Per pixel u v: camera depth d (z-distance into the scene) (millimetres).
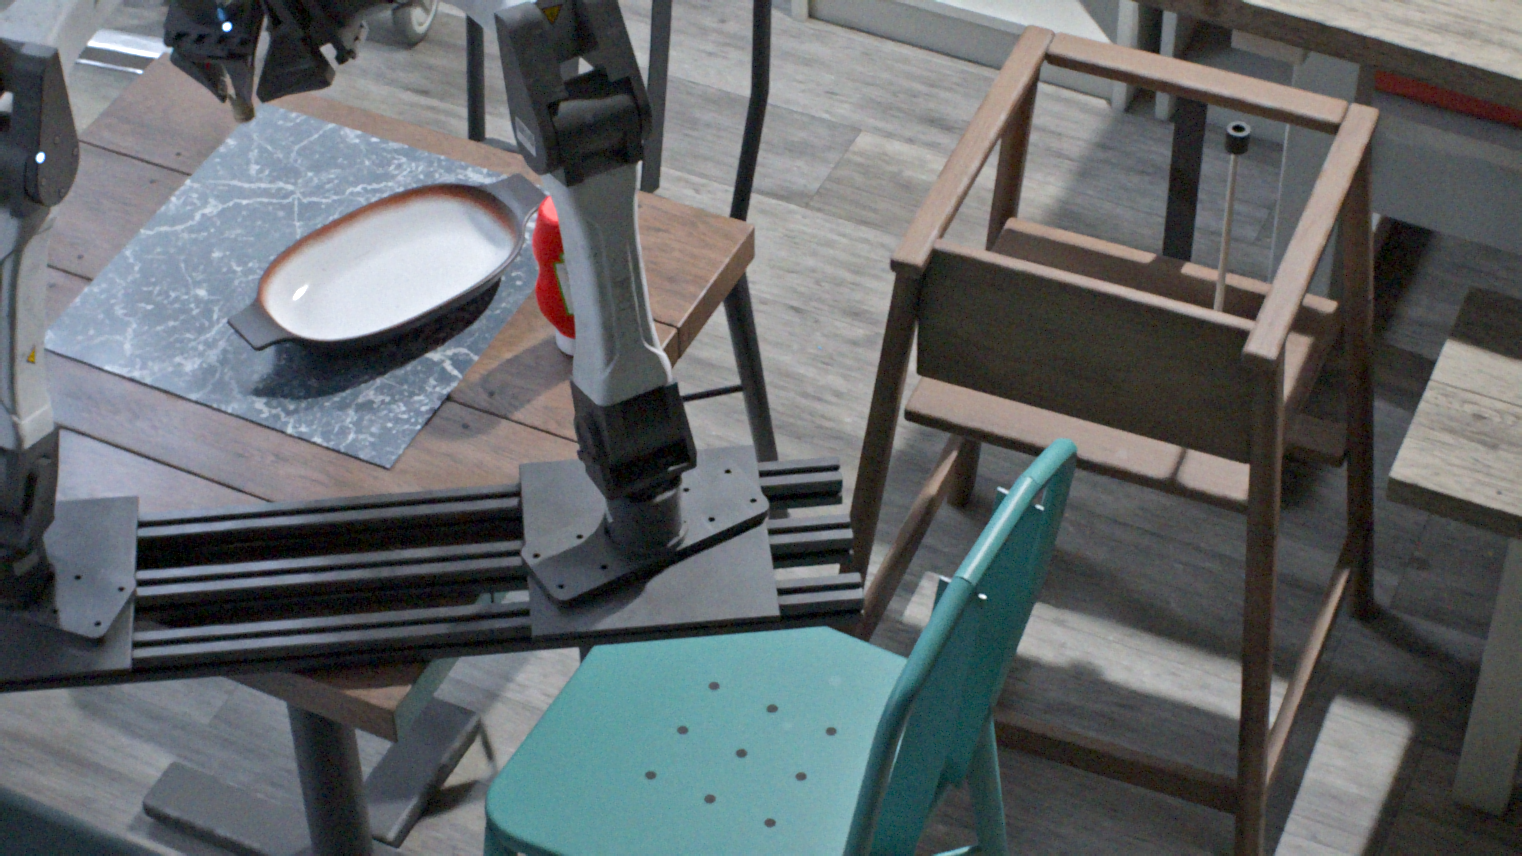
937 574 3613
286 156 2967
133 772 3396
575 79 2326
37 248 2357
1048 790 3378
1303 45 3152
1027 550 2554
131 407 2716
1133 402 2948
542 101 2297
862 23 4369
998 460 3750
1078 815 3352
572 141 2311
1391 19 3127
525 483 2593
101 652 2455
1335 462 3354
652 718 2848
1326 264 3755
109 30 3936
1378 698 3469
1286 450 3371
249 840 3282
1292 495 3704
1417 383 3846
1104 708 3463
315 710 2507
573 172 2323
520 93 2307
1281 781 3383
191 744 3427
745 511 2554
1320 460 3361
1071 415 2990
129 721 3451
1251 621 3009
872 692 2870
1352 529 3436
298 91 2607
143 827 3340
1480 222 3643
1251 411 2870
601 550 2523
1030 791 3377
